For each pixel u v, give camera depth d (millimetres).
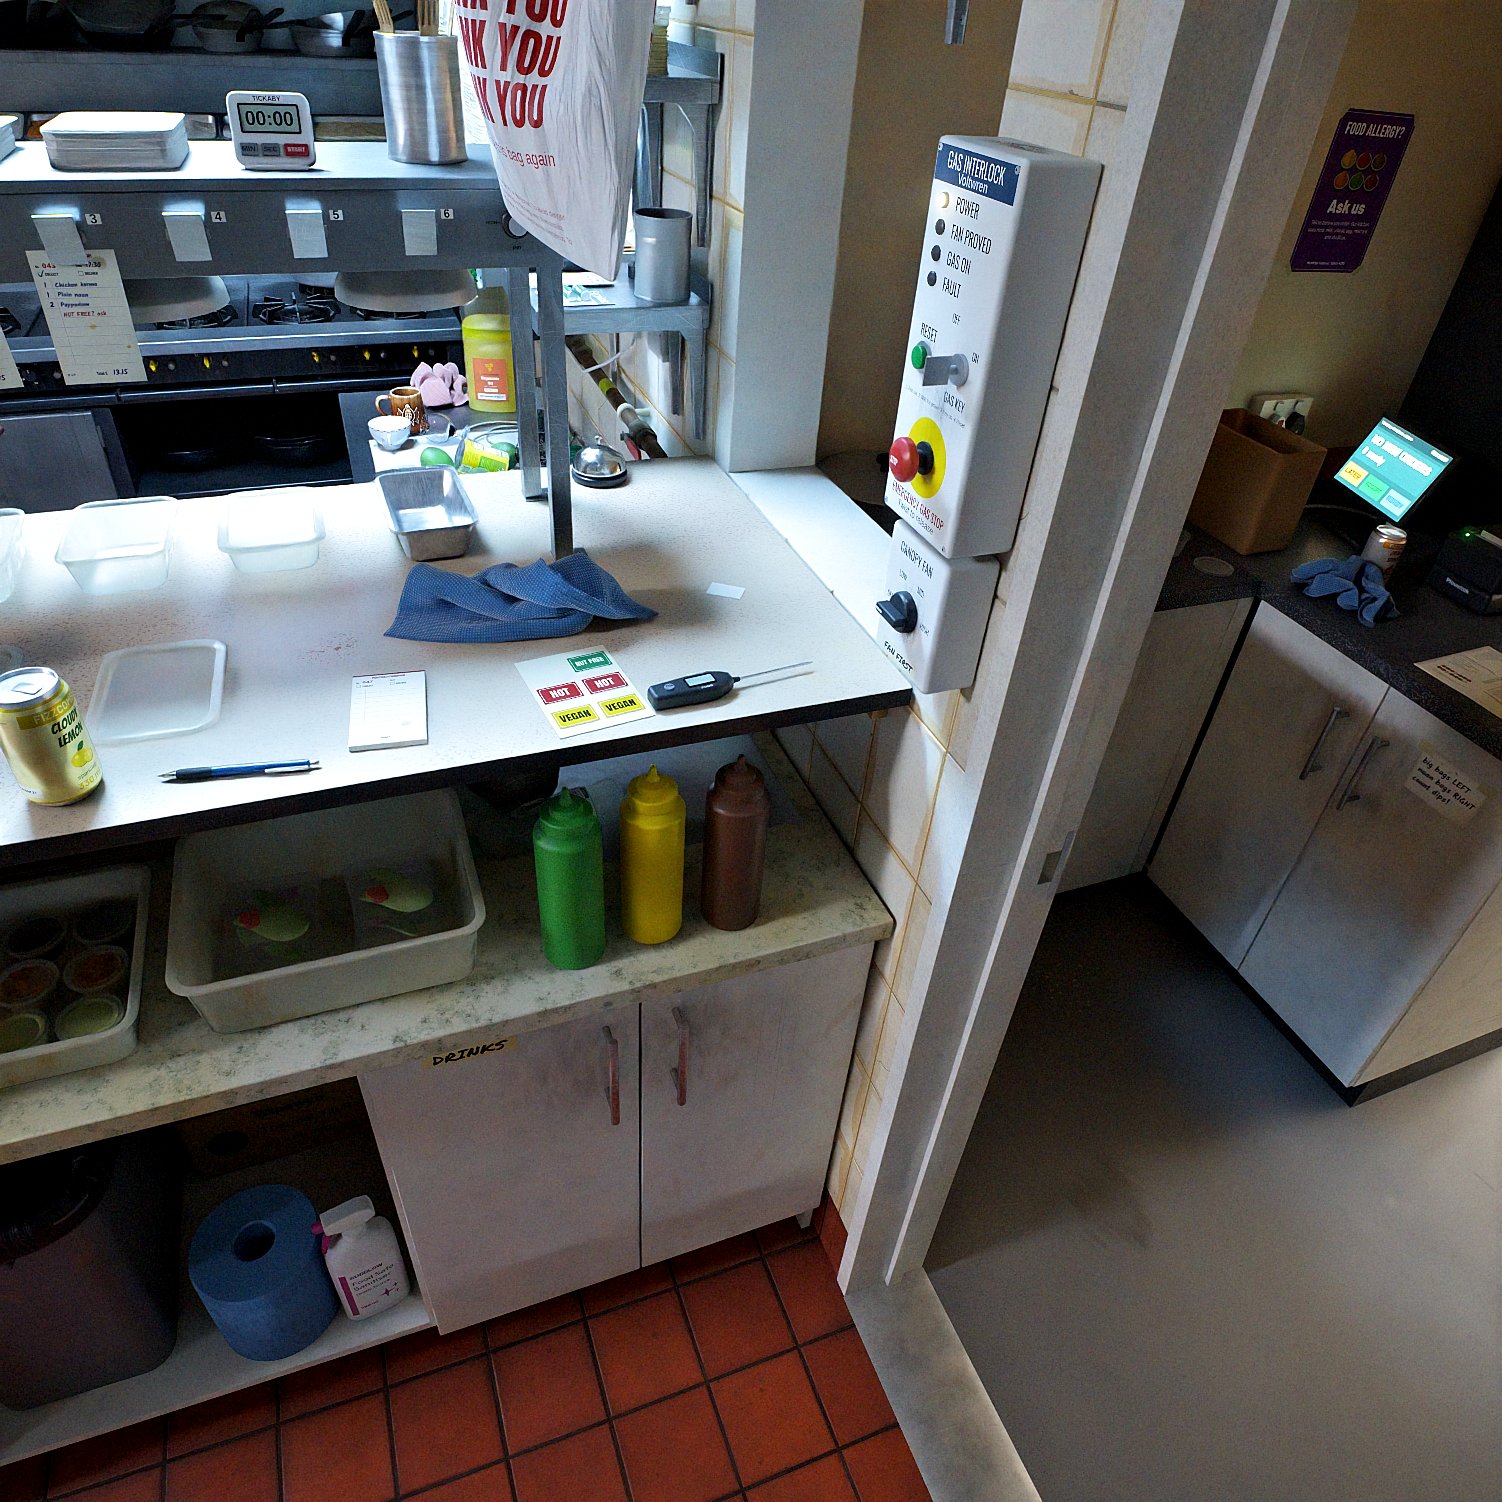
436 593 1176
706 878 1230
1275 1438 1613
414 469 1407
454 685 1091
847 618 1260
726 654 1176
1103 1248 1851
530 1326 1682
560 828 1073
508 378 2600
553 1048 1241
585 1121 1358
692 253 1579
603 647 1168
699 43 1410
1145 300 775
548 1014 1160
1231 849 2228
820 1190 1736
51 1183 1607
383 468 2323
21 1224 1158
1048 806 1096
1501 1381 1700
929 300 865
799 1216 1841
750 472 1605
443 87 1038
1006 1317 1743
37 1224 1164
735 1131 1515
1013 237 752
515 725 1042
